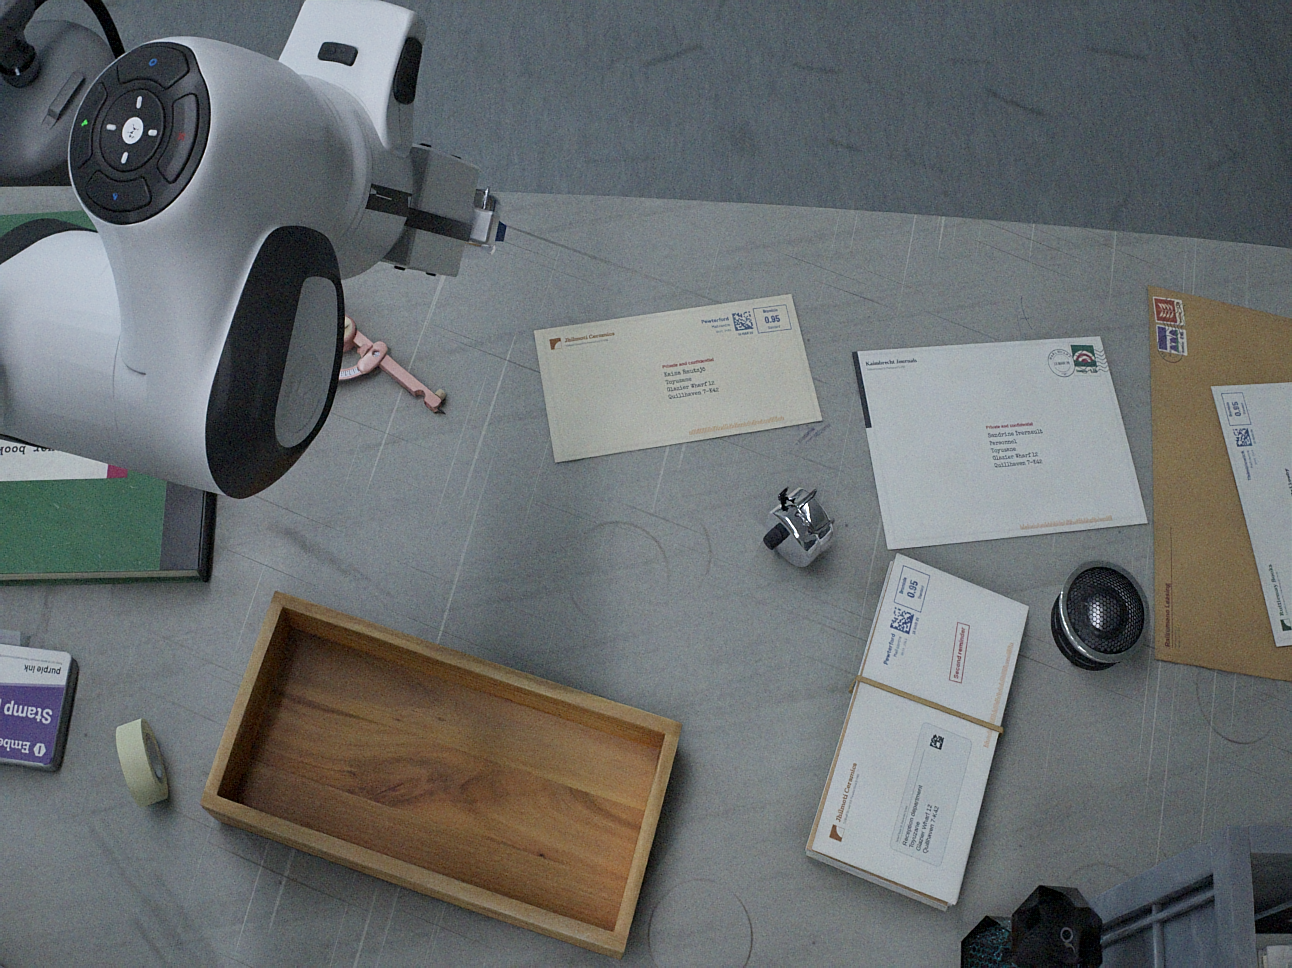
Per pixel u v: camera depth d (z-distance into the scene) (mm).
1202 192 2223
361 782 952
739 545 1056
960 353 1136
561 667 1008
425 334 1098
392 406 1072
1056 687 1038
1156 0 2380
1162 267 1193
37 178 1348
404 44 642
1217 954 733
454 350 1095
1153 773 1020
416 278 1116
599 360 1101
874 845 952
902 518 1076
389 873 892
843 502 1078
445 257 741
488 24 2204
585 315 1117
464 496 1050
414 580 1022
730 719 1006
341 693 974
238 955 910
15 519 981
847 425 1103
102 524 987
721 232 1159
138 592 997
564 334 1107
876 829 956
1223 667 1055
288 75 566
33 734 932
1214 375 1155
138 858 926
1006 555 1075
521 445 1070
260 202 542
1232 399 1145
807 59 2237
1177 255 1200
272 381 556
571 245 1141
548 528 1047
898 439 1101
